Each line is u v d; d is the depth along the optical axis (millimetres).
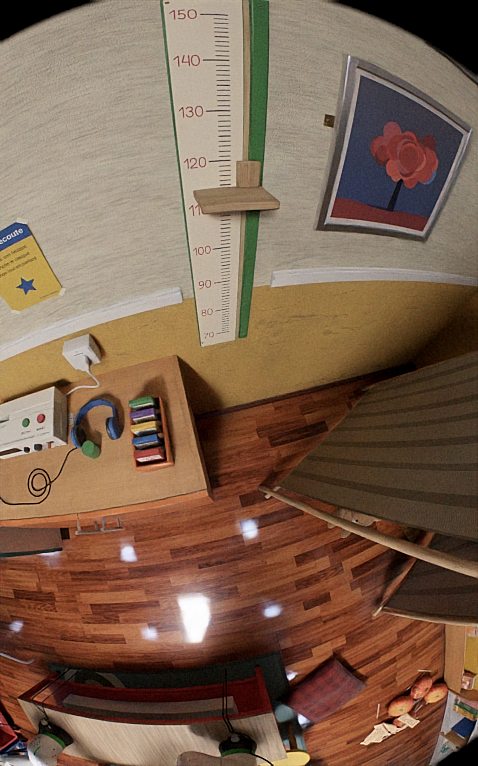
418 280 674
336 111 209
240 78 158
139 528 1176
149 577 1072
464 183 283
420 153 247
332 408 1402
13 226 300
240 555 1112
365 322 902
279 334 869
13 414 674
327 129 253
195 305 638
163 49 96
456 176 264
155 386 789
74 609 973
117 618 969
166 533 1165
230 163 313
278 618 962
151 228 424
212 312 675
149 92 171
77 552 1114
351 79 128
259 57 116
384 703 568
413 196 368
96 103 164
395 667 703
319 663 815
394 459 693
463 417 539
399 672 675
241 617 976
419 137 208
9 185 229
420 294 771
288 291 680
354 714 575
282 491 1232
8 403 691
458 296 804
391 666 715
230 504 1217
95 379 730
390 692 607
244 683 711
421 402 815
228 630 947
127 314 607
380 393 1190
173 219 417
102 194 325
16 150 178
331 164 317
